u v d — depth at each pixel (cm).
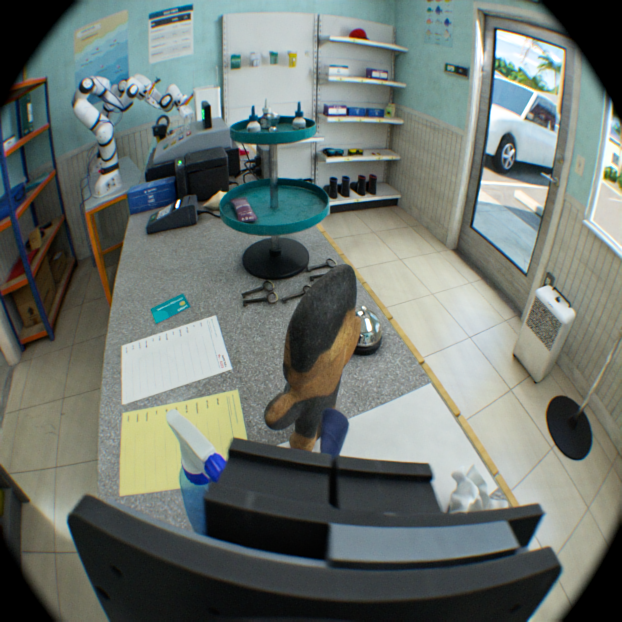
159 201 107.0
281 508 5.7
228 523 5.7
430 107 266.7
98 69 193.5
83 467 133.9
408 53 267.3
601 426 147.1
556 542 104.7
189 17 204.9
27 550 90.4
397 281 252.7
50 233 210.7
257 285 75.0
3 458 121.3
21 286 163.9
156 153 117.2
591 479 123.1
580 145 132.9
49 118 184.3
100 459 42.7
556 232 174.3
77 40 165.1
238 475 6.9
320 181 341.9
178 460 44.7
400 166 338.6
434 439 48.1
